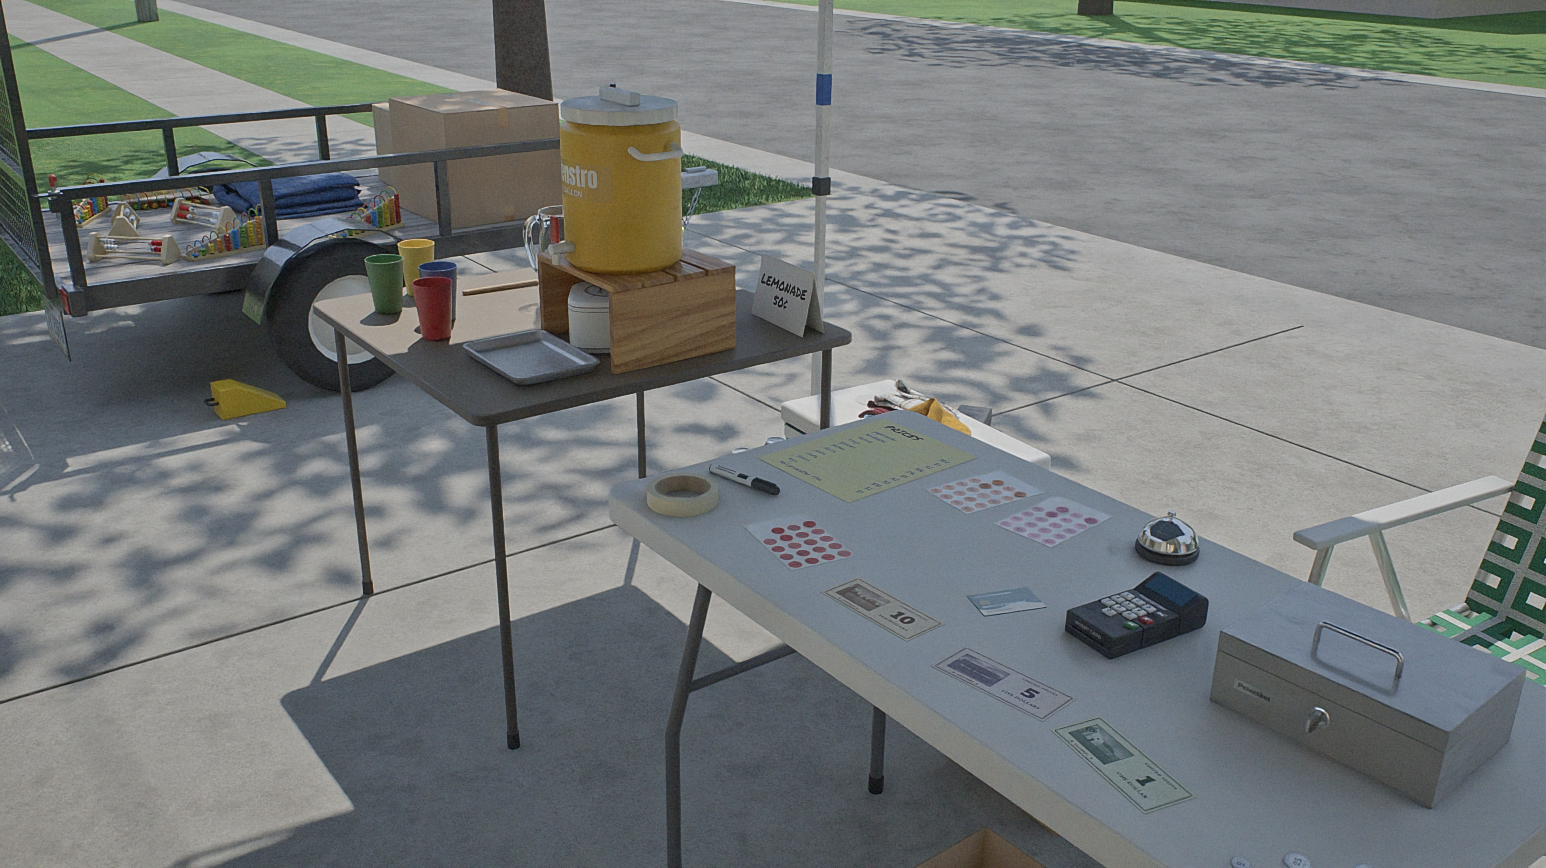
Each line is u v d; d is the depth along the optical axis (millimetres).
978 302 5603
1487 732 1374
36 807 2458
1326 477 3947
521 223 4894
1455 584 3337
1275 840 1279
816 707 2795
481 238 4784
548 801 2494
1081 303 5610
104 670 2891
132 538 3476
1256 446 4165
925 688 1516
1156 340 5153
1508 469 4022
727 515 1931
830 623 1648
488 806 2478
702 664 2945
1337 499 3803
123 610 3130
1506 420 4403
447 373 2541
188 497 3713
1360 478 3944
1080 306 5569
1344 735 1380
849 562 1800
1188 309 5549
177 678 2865
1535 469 2330
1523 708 1494
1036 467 2109
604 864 2335
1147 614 1619
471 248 4772
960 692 1509
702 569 1817
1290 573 3380
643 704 2796
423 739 2671
